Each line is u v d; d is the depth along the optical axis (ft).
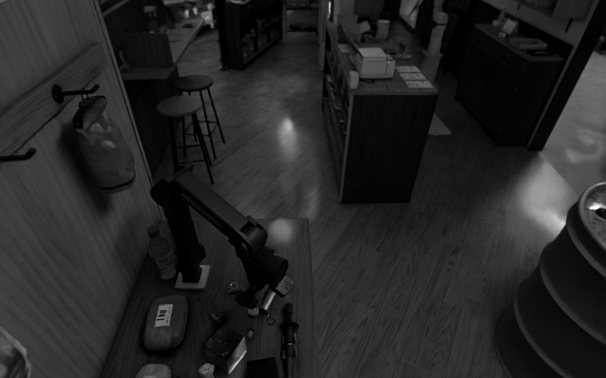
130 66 7.150
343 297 6.521
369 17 10.340
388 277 6.872
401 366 5.546
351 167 7.871
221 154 10.149
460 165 9.812
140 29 8.197
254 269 2.871
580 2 8.122
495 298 6.508
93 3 3.045
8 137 2.008
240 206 8.438
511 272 6.970
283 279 3.024
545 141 10.237
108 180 2.735
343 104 8.075
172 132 8.133
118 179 2.776
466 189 8.991
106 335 3.202
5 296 2.052
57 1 2.556
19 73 2.183
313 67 15.506
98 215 3.103
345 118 7.460
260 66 15.561
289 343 3.186
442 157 10.112
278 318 3.499
